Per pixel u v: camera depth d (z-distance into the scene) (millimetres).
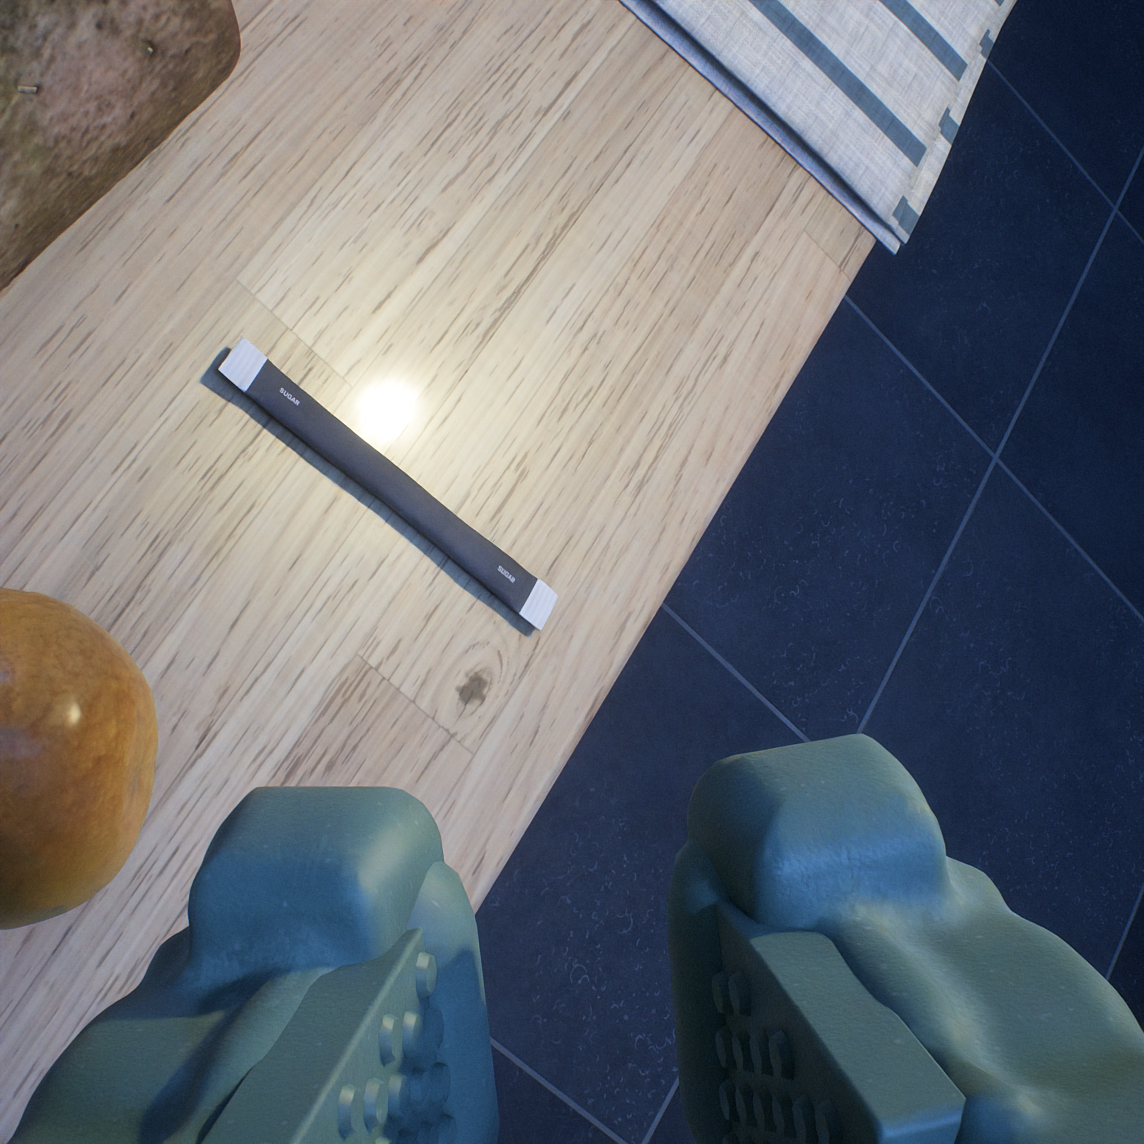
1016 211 1972
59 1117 107
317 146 496
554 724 501
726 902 123
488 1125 130
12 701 355
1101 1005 108
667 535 533
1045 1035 106
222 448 465
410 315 502
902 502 1795
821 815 120
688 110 570
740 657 1653
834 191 594
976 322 1902
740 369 560
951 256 1902
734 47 575
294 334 482
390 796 127
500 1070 1448
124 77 408
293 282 485
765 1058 114
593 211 542
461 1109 127
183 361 464
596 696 510
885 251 1851
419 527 485
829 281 587
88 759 361
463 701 487
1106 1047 104
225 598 457
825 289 585
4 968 411
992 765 1793
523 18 542
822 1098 104
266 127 489
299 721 462
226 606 457
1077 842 1837
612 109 553
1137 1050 103
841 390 1781
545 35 545
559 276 531
